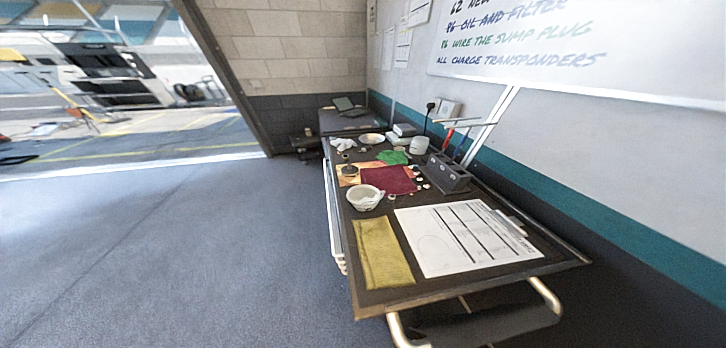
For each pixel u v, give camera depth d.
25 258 1.186
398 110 1.255
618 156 0.327
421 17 0.787
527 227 0.455
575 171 0.390
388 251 0.397
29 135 3.237
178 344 0.814
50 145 2.835
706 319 0.273
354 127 1.312
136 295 0.988
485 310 0.432
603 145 0.342
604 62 0.311
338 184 0.617
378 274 0.355
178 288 1.016
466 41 0.578
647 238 0.313
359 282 0.345
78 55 4.069
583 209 0.389
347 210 0.510
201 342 0.819
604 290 0.381
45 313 0.922
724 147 0.237
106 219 1.473
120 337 0.838
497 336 0.318
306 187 1.808
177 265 1.131
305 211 1.521
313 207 1.561
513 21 0.436
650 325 0.329
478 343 0.312
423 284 0.340
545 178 0.448
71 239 1.310
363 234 0.436
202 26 1.365
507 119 0.513
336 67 1.767
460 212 0.492
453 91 0.700
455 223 0.460
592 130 0.352
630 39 0.281
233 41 1.474
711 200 0.252
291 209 1.543
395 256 0.384
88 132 3.348
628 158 0.316
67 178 2.010
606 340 0.394
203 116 4.222
